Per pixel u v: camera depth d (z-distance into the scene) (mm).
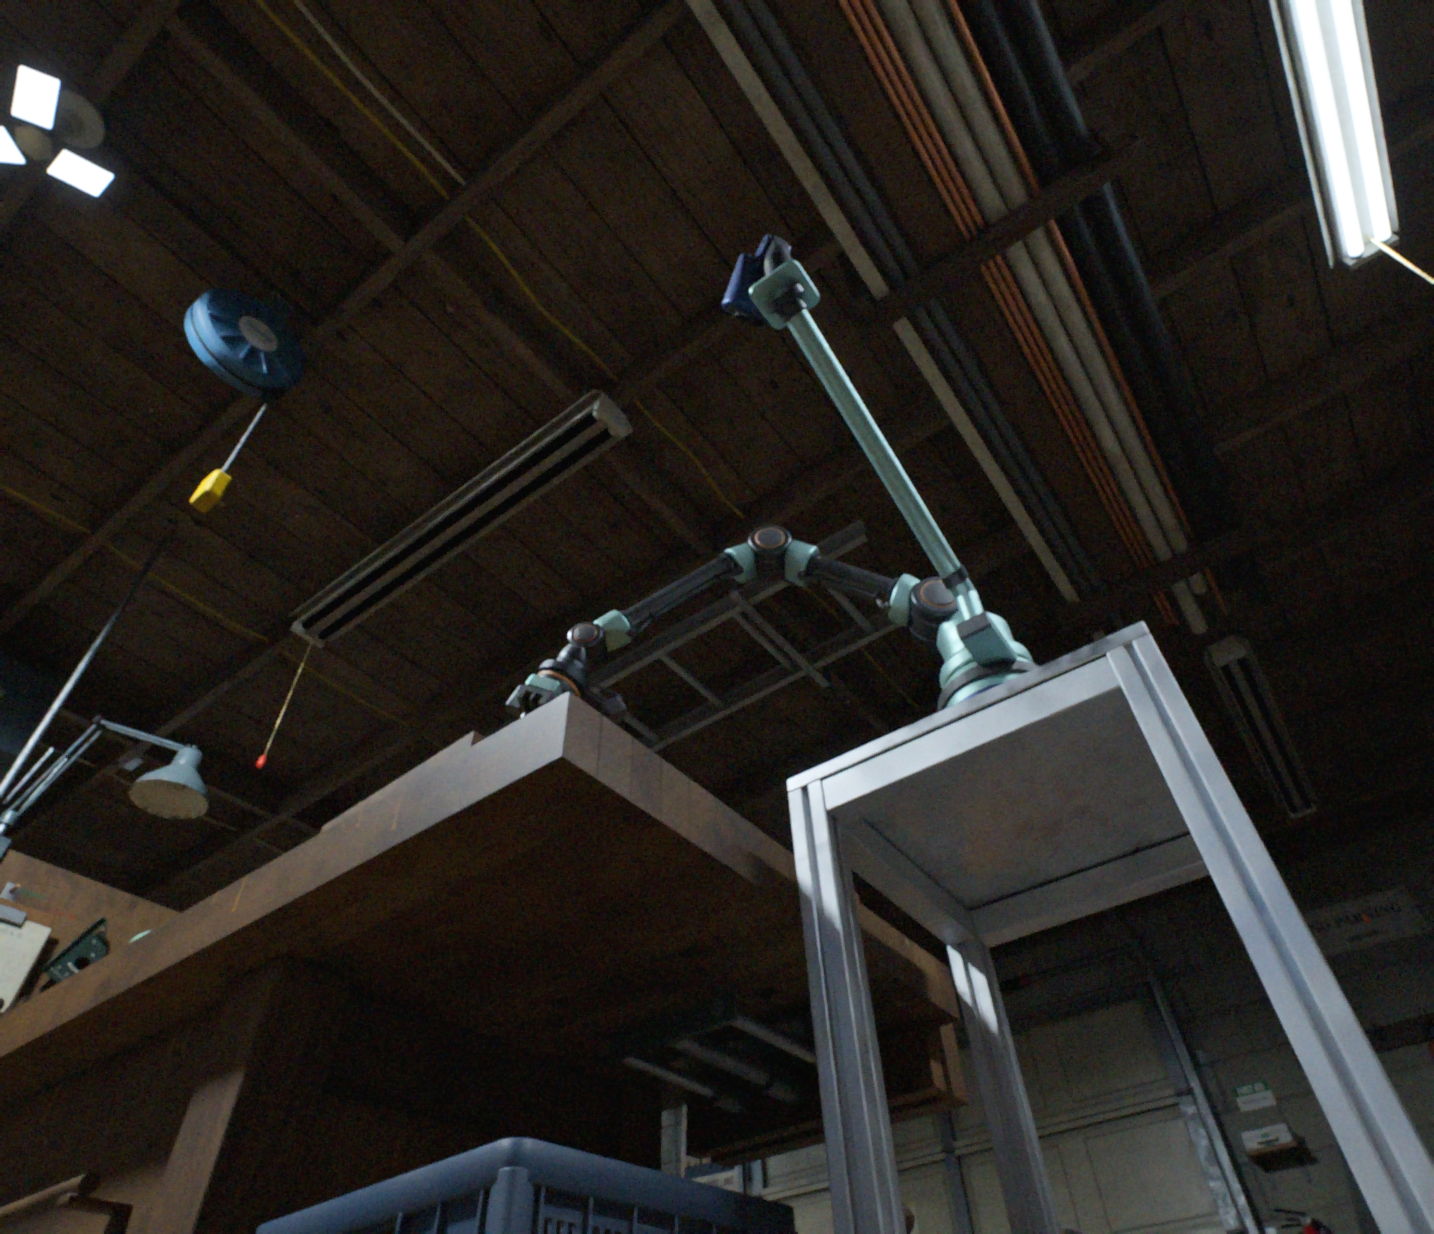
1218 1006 4195
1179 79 2043
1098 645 786
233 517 2773
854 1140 664
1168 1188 3900
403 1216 619
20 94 1696
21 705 2771
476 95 1991
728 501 2757
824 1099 696
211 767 3551
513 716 1077
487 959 956
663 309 2370
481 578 3007
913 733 853
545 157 2089
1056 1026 4554
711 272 2304
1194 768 680
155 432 2548
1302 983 561
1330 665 3577
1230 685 2941
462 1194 592
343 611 2526
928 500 2874
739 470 2751
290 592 3004
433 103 1998
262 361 2007
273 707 3411
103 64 1794
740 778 3911
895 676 3481
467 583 3020
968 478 2820
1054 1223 887
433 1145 1057
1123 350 2102
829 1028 730
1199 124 2114
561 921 905
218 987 968
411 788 829
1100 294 1998
